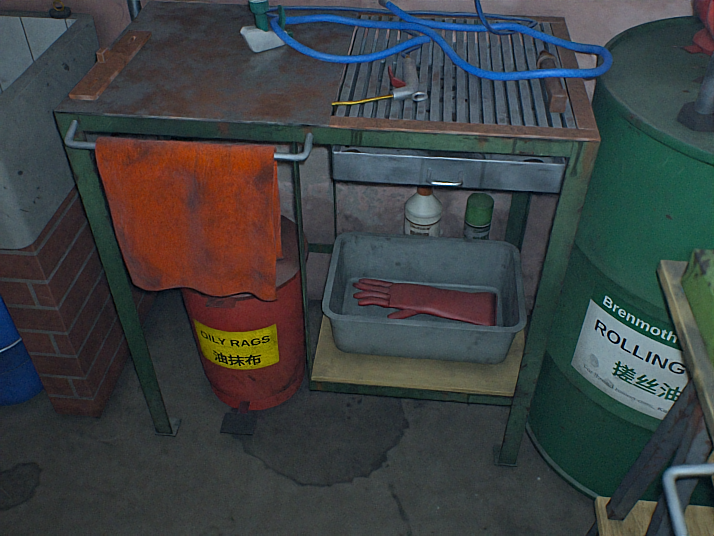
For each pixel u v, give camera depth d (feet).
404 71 3.847
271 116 3.599
